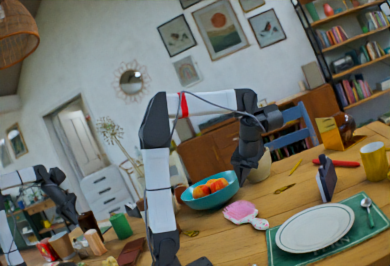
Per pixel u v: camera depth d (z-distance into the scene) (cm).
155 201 65.6
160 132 64.5
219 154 332.6
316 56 325.8
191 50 364.9
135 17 372.9
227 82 362.5
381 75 313.0
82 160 490.6
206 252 77.7
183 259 78.9
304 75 316.4
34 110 442.0
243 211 89.9
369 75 317.6
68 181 449.1
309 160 113.3
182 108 68.1
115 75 394.2
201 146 335.9
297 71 339.6
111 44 388.2
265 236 72.5
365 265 42.6
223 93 71.6
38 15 408.2
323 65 330.4
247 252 68.7
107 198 341.9
